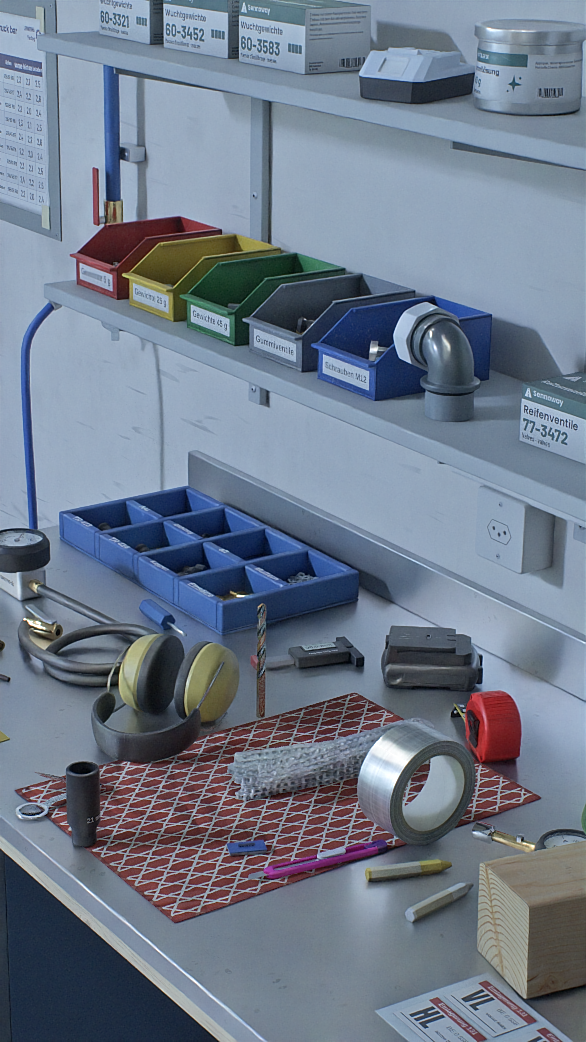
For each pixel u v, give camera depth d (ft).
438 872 6.167
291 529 8.764
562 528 7.380
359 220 8.048
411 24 7.558
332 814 6.510
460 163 7.473
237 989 5.553
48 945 7.363
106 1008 7.614
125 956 5.924
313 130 8.191
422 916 5.910
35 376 10.629
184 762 6.844
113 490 10.153
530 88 6.317
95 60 7.955
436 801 6.418
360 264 8.097
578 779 6.778
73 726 7.106
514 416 6.893
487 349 7.278
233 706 7.282
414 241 7.783
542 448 6.549
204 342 7.768
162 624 7.922
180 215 9.149
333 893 6.048
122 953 5.937
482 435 6.681
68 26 9.666
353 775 6.749
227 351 7.646
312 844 6.320
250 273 8.075
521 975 5.517
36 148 10.118
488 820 6.496
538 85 6.314
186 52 7.798
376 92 6.618
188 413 9.412
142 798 6.594
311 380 7.282
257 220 8.562
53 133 9.960
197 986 5.576
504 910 5.565
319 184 8.226
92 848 6.276
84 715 7.192
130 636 7.801
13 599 8.219
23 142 10.213
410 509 8.124
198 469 9.316
